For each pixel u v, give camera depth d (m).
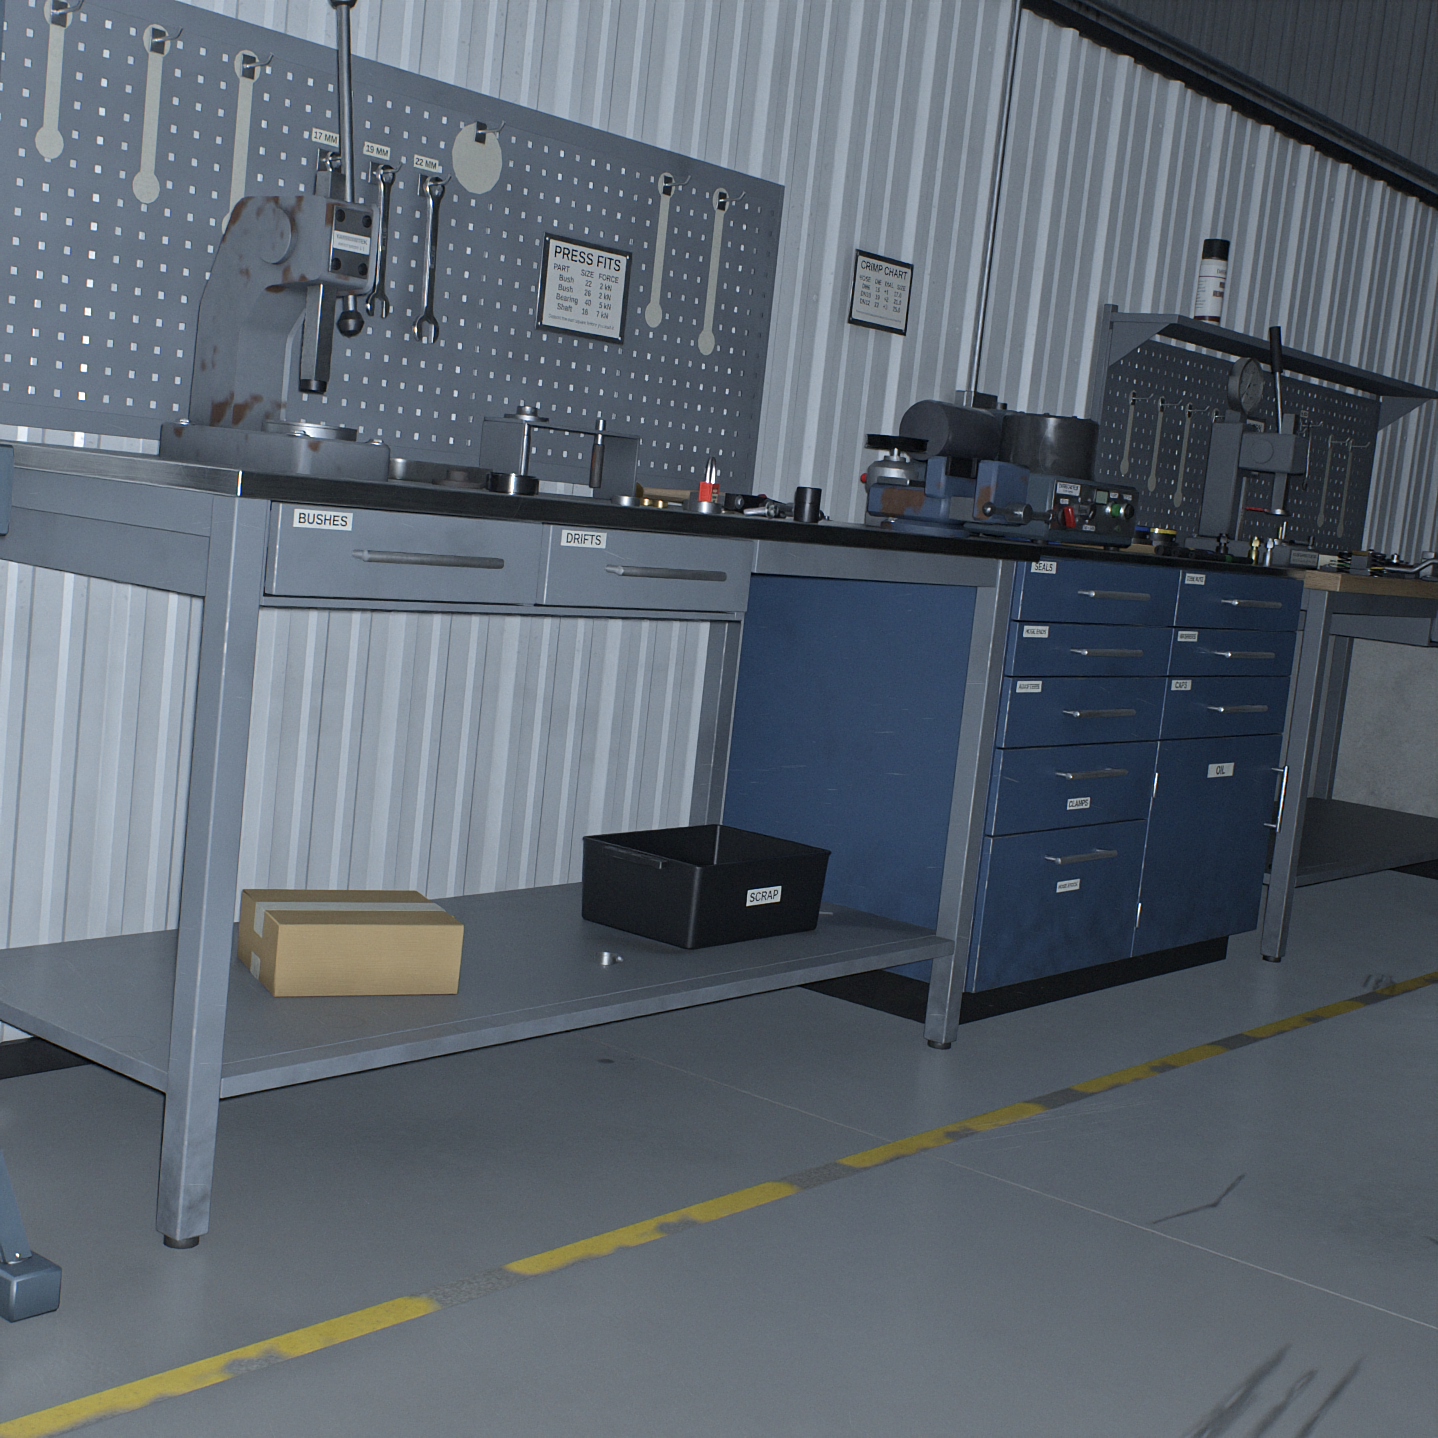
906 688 3.763
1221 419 5.388
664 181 3.593
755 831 3.994
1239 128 5.354
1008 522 3.303
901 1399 2.157
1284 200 5.607
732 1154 2.901
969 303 4.490
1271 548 4.438
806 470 4.124
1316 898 5.619
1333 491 6.014
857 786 3.837
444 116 3.188
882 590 3.793
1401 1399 2.295
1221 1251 2.716
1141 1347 2.364
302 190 3.066
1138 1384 2.260
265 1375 2.055
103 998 2.630
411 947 2.796
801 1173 2.848
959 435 3.981
